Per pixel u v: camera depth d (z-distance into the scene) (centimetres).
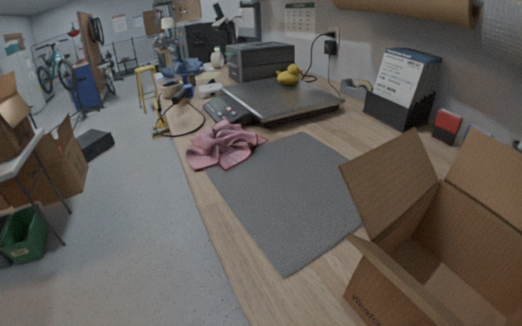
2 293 90.1
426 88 58.1
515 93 37.3
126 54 681.6
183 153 54.8
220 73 120.3
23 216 133.0
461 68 50.4
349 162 20.6
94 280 113.0
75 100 340.4
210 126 66.1
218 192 42.9
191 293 111.3
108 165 216.5
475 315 18.5
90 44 327.3
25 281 102.6
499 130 44.5
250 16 157.2
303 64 122.0
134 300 105.6
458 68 51.3
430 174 24.3
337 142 55.8
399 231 22.7
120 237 141.9
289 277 28.4
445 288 22.9
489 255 19.3
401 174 22.5
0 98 95.6
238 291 27.1
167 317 99.3
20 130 101.1
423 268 26.2
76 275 114.1
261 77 96.5
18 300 90.1
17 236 122.7
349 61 91.9
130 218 156.8
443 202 24.8
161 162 216.2
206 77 114.8
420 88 56.2
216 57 125.7
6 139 87.8
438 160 47.4
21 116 98.2
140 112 334.1
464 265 22.8
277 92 74.1
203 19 266.6
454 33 48.2
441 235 25.8
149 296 108.4
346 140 56.5
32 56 481.5
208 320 99.0
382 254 14.5
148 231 147.0
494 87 42.7
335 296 25.5
